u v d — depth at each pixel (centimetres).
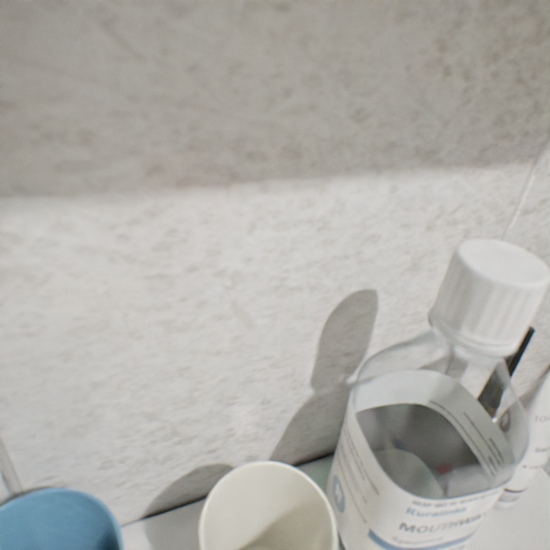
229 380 25.0
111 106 14.8
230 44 15.2
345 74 17.4
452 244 26.0
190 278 20.0
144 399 23.2
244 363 24.7
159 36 14.2
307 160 18.9
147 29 14.0
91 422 22.6
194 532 28.1
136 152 16.0
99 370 20.9
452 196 23.7
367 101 18.5
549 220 28.5
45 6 12.7
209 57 15.2
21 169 14.8
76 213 16.4
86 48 13.6
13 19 12.6
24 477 22.9
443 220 24.5
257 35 15.4
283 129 17.7
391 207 22.4
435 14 17.5
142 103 15.1
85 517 20.7
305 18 15.7
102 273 18.1
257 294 22.2
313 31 16.0
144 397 23.1
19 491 23.6
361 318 26.6
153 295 19.7
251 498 24.6
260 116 17.0
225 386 25.2
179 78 15.2
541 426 26.2
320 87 17.3
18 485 23.4
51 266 17.1
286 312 23.7
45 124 14.4
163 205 17.5
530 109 22.4
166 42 14.4
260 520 25.9
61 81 13.9
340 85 17.6
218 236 19.3
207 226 18.8
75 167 15.5
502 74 20.5
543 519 31.0
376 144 19.9
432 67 18.8
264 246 20.6
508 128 22.5
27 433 21.3
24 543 20.7
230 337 23.1
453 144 21.7
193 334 22.0
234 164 17.7
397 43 17.6
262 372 25.8
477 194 24.4
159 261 18.9
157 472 27.1
